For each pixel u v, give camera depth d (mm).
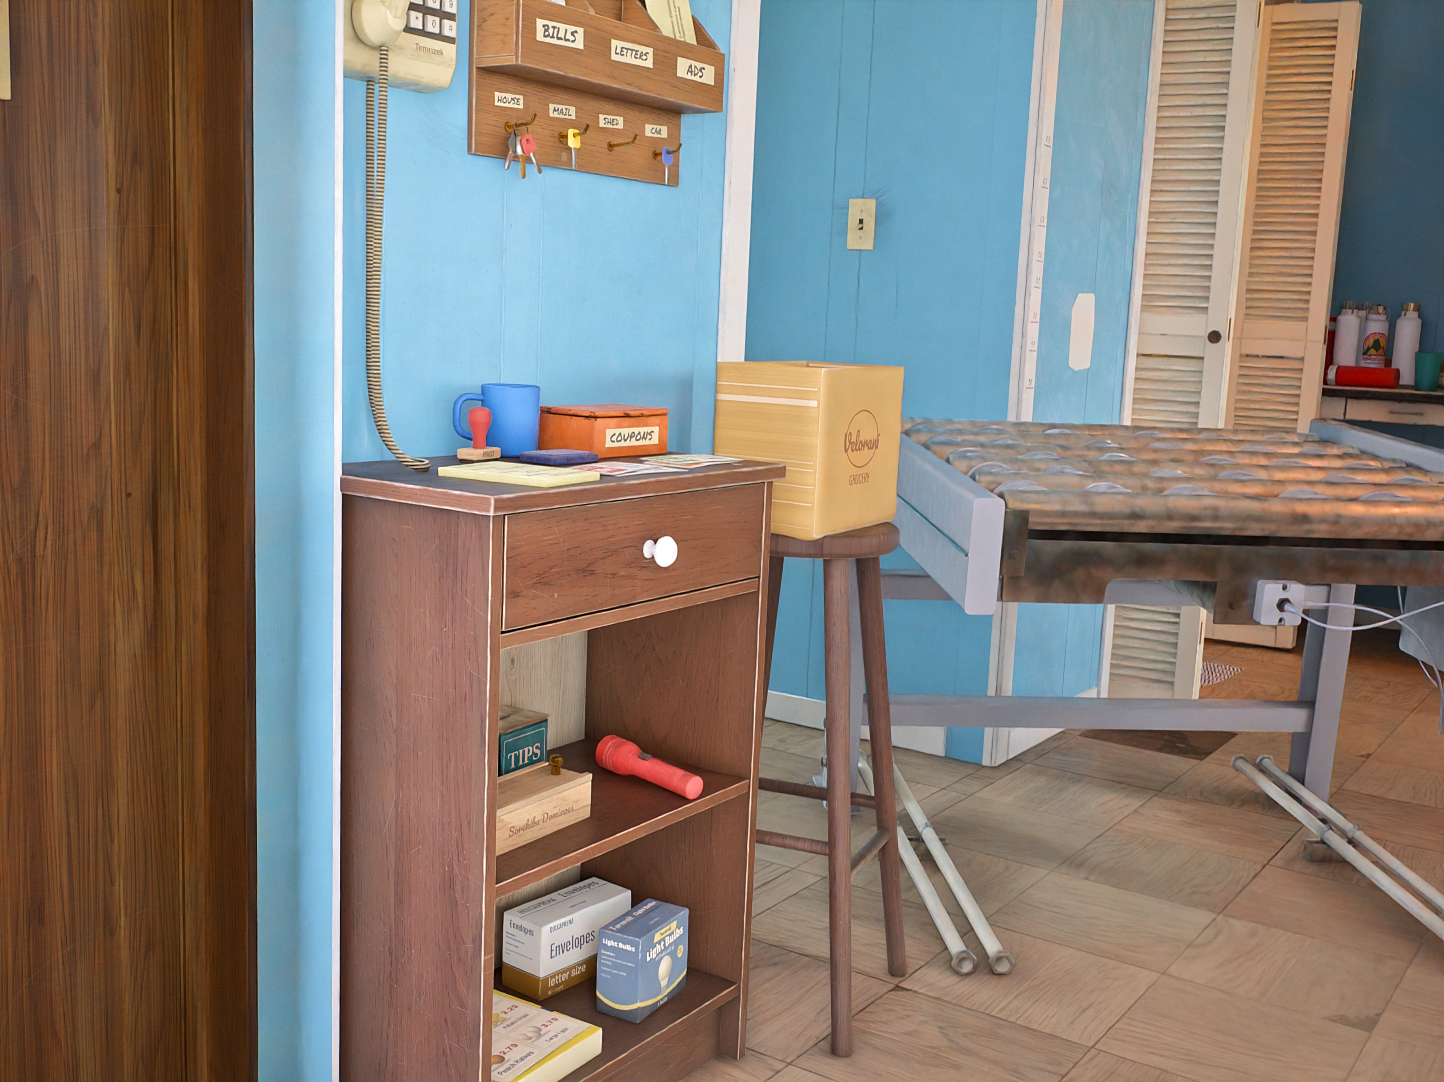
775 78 3500
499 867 1588
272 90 1431
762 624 1901
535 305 1924
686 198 2164
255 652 1497
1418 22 4958
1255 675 4387
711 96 2044
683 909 1928
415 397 1770
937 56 3264
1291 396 4642
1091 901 2596
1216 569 2179
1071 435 2806
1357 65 5077
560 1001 1896
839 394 1961
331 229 1510
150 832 1537
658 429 1926
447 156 1765
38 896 1441
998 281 3237
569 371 1996
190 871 1582
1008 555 2139
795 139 3486
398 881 1589
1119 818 3045
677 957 1916
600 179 2000
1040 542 2145
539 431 1885
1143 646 3910
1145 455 2649
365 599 1573
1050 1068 2004
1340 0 5082
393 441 1601
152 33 1429
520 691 1956
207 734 1555
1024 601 2162
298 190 1470
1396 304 5084
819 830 2896
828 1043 2046
